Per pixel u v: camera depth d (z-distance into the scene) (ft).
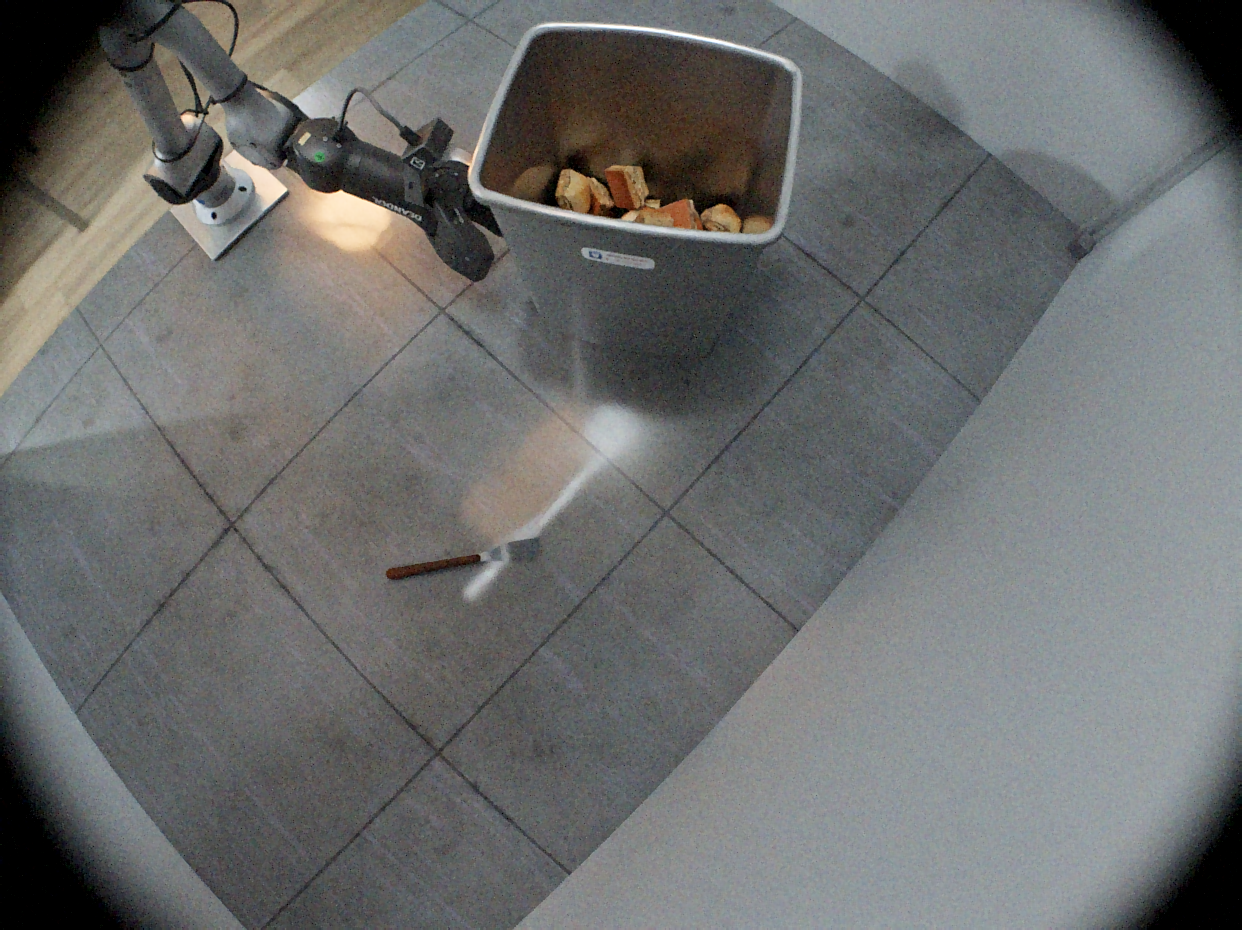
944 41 2.262
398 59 2.646
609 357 2.332
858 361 2.340
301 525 2.193
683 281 1.650
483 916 1.916
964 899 0.643
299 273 2.404
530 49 1.507
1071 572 0.994
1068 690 0.783
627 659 2.111
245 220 2.428
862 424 2.288
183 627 2.105
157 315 2.368
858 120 2.583
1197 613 0.655
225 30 5.995
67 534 2.168
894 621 1.519
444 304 2.374
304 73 5.802
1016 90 2.200
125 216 5.452
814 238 2.448
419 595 2.148
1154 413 1.089
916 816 0.858
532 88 1.612
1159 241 1.683
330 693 2.071
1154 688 0.638
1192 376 1.036
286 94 5.741
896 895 0.748
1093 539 1.002
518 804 2.004
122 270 2.417
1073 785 0.642
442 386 2.305
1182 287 1.324
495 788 2.015
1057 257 2.458
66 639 2.079
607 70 1.651
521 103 1.567
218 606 2.125
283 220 2.458
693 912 1.144
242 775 1.998
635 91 1.727
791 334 2.359
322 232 2.443
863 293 2.399
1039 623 0.972
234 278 2.401
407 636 2.118
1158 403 1.098
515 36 2.672
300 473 2.233
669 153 1.995
